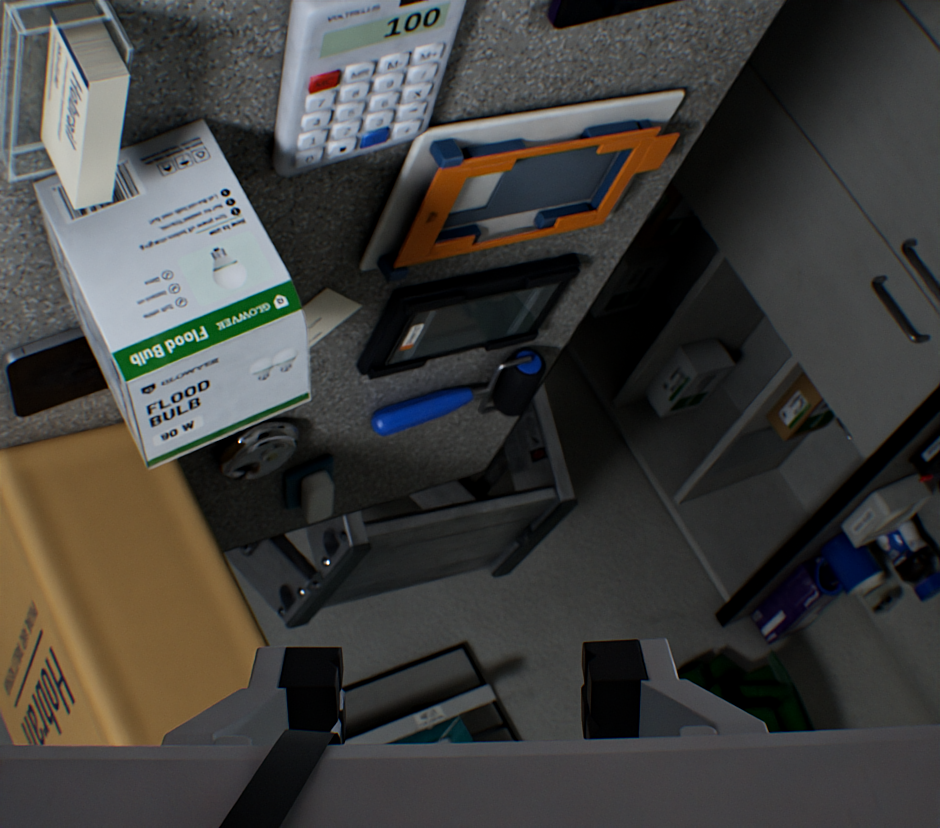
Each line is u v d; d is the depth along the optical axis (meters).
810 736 0.210
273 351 0.780
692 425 3.101
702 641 2.827
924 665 2.905
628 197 1.134
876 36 2.236
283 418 1.160
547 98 0.963
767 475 3.093
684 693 0.238
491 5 0.851
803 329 2.523
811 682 2.857
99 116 0.683
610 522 2.915
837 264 2.423
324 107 0.825
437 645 2.631
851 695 2.872
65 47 0.677
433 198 0.951
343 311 1.064
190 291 0.757
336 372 1.140
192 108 0.798
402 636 2.617
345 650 2.564
